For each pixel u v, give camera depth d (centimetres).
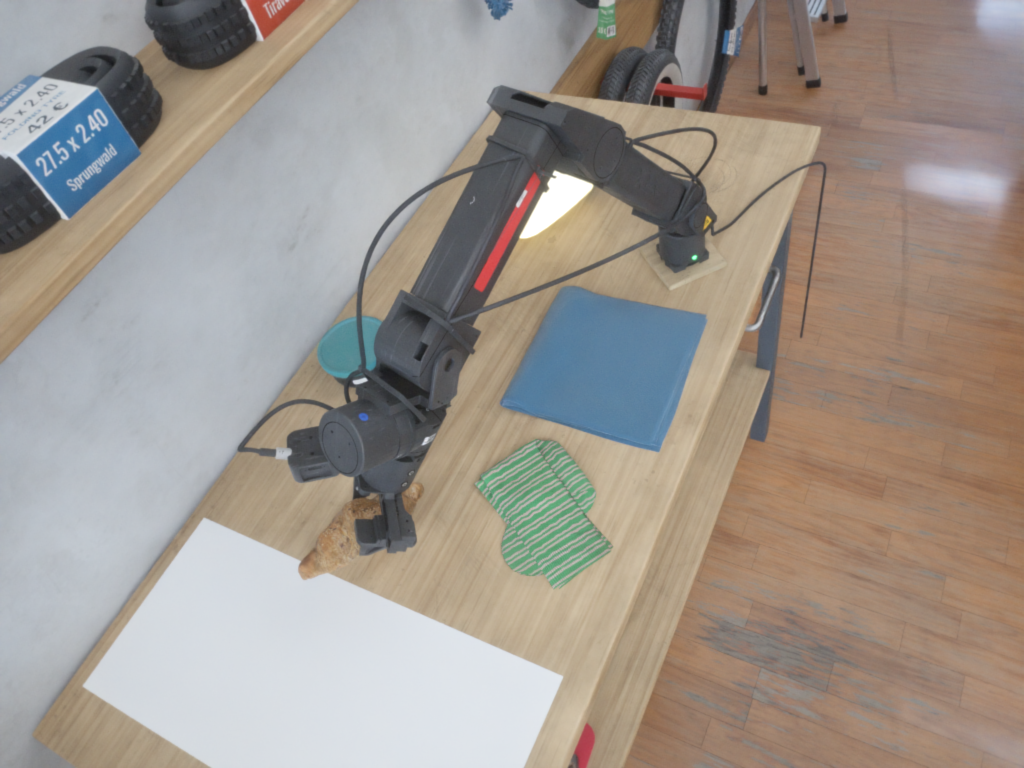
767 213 110.2
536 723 75.1
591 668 77.4
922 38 265.8
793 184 112.7
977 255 205.9
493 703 77.0
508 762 73.5
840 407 186.4
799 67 259.2
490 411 98.5
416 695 78.8
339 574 88.7
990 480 168.8
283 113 96.1
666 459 89.8
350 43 103.4
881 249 213.1
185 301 90.1
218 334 95.9
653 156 122.1
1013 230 208.7
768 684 152.7
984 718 142.0
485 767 73.6
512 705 76.5
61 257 58.1
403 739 76.5
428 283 69.2
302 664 83.0
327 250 110.1
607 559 83.9
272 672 83.0
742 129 122.1
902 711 145.3
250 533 94.2
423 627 83.0
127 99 62.7
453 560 87.2
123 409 86.1
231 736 79.7
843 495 173.1
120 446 87.0
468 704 77.4
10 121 59.0
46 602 83.2
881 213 221.0
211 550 93.6
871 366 191.6
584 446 92.9
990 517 164.0
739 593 164.5
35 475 78.4
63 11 69.1
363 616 85.0
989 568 157.8
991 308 195.1
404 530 76.7
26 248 59.7
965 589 156.3
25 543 79.3
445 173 129.2
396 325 69.3
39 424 77.5
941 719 143.3
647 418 92.7
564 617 81.0
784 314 206.0
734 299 102.0
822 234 220.3
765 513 174.1
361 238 116.2
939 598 156.2
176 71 72.3
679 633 161.9
